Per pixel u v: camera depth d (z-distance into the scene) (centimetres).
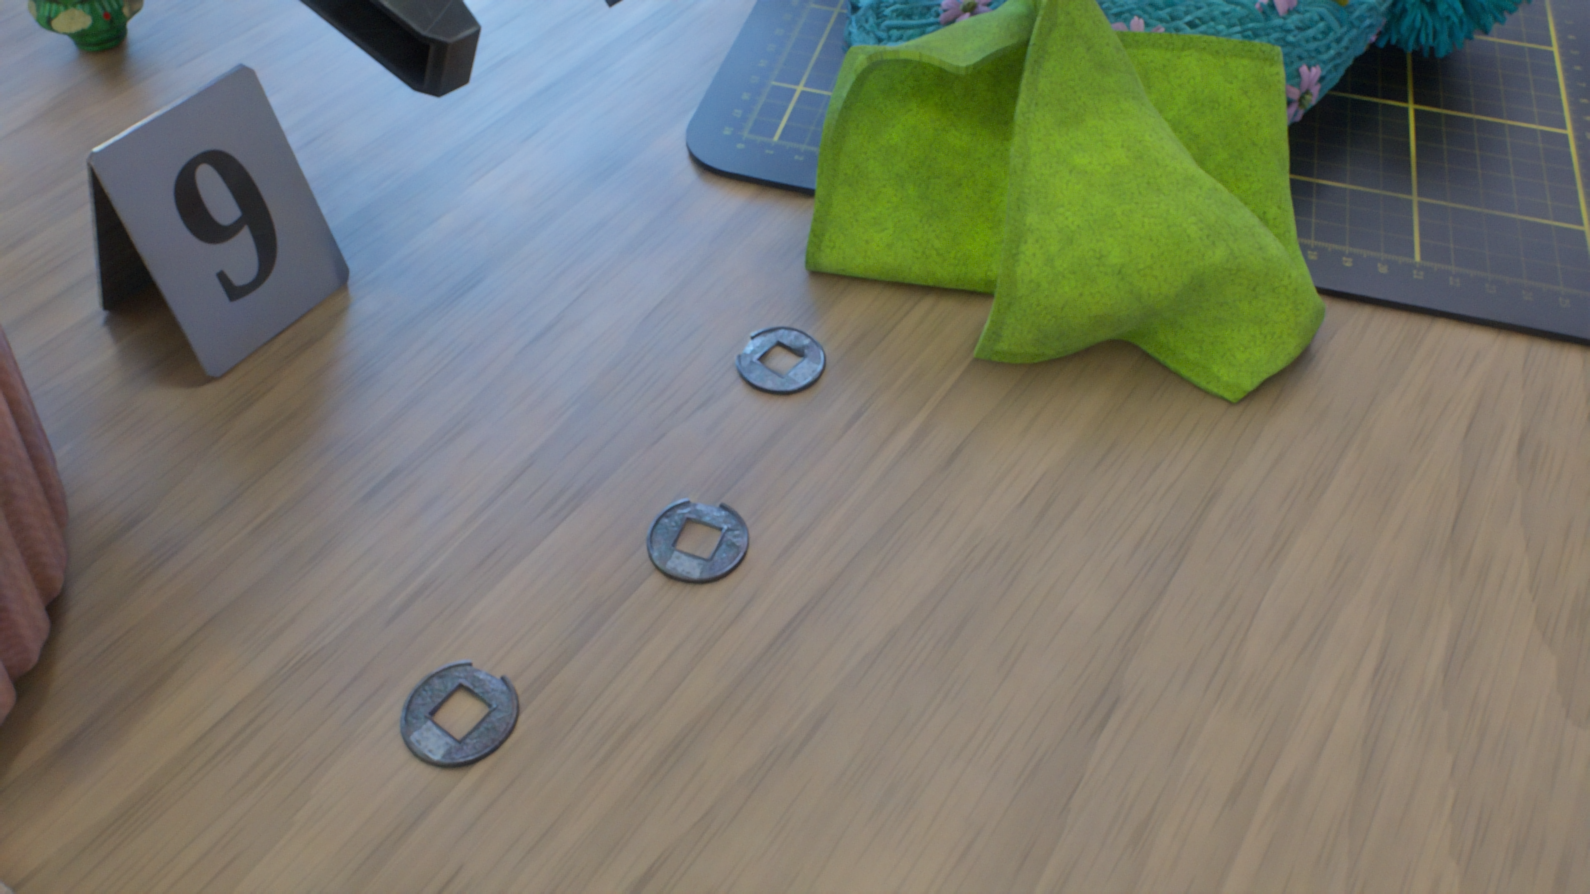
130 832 29.4
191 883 28.7
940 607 33.6
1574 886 29.2
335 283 40.9
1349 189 44.8
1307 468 37.0
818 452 37.0
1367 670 32.7
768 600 33.7
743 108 47.3
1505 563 34.9
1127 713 31.7
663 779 30.4
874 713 31.6
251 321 39.0
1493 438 37.8
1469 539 35.4
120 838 29.3
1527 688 32.5
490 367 39.0
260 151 38.9
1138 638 33.2
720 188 44.8
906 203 41.2
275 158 39.2
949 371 39.2
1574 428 38.2
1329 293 41.6
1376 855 29.6
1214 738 31.4
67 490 35.7
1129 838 29.7
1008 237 37.4
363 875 28.8
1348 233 43.3
